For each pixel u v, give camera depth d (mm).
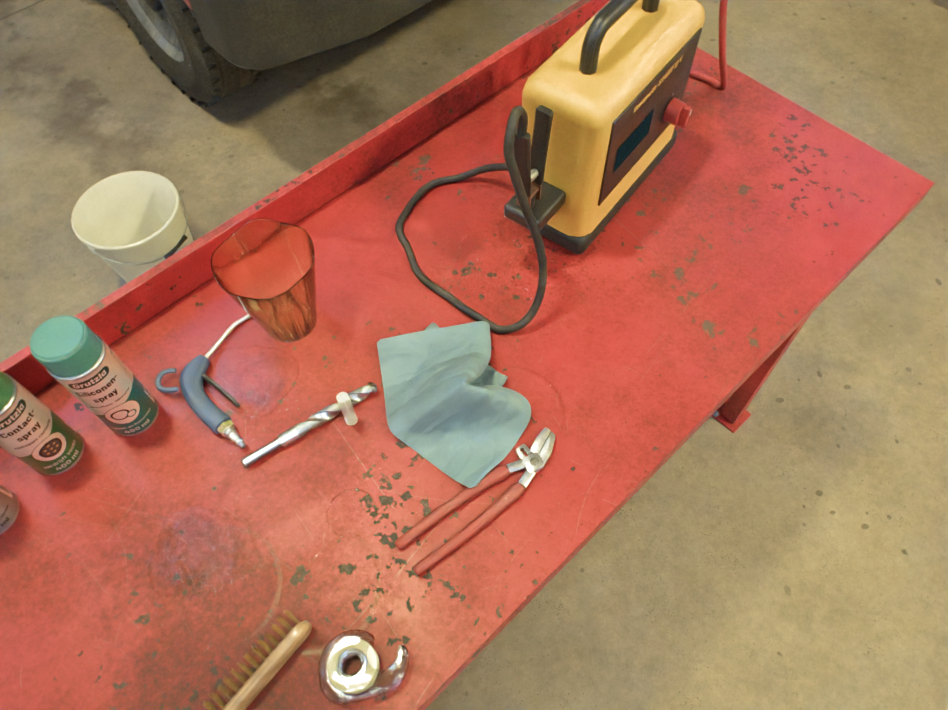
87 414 971
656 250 1113
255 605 844
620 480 922
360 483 921
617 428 959
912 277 2204
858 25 2832
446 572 863
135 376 925
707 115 1267
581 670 1640
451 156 1217
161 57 2520
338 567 867
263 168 2442
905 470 1885
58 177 2423
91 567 867
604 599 1719
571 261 1102
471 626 832
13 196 2380
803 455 1907
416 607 843
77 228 1990
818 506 1836
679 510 1830
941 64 2712
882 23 2838
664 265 1098
